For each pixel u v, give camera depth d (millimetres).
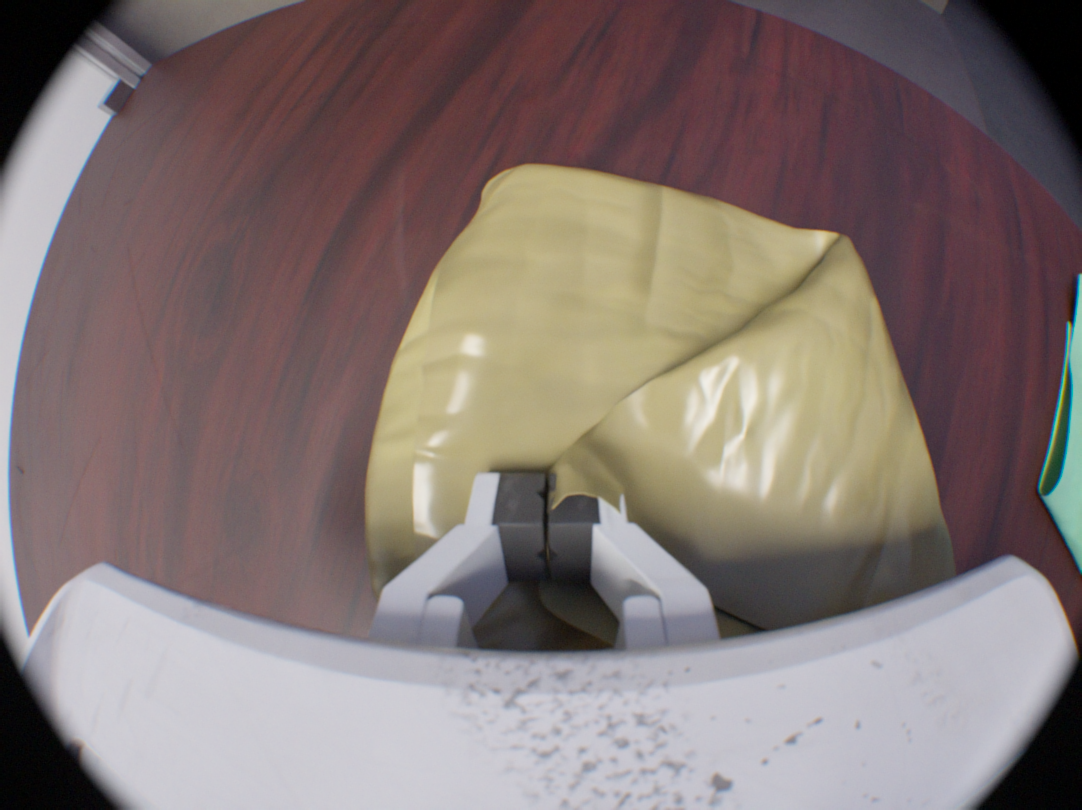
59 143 204
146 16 242
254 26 210
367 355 150
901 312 121
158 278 182
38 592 212
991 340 112
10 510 245
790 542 85
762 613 80
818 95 133
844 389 87
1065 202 742
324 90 174
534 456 104
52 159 205
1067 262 100
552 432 105
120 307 189
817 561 82
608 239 110
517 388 102
